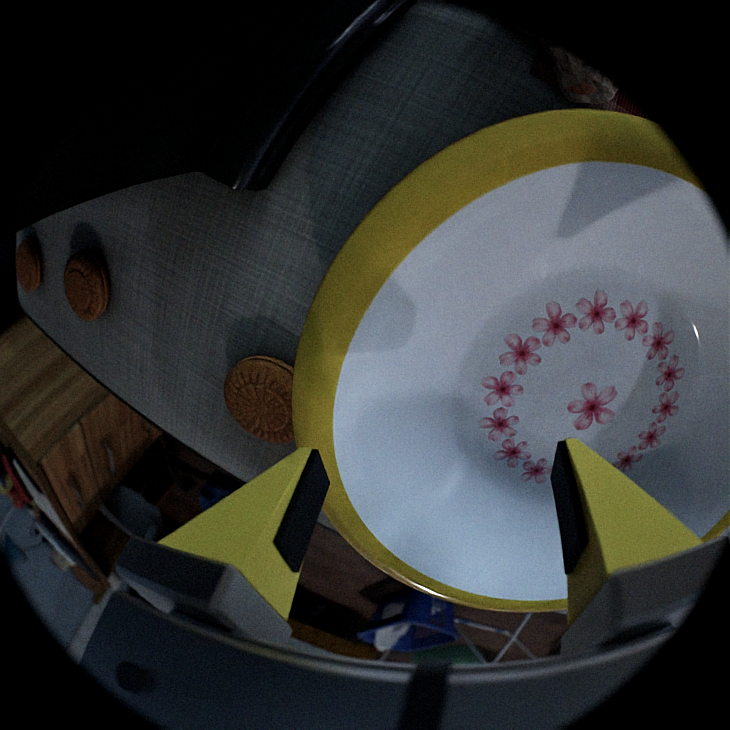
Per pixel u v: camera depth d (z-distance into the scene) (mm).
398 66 85
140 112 55
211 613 52
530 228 82
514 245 89
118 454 919
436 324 111
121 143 59
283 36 68
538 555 157
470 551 159
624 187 60
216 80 68
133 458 1039
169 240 144
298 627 1889
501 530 162
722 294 70
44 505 667
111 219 144
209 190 127
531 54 67
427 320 107
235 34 53
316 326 95
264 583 70
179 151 84
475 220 76
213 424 203
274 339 160
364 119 100
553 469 88
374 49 82
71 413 663
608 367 119
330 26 65
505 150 59
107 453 846
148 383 202
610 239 84
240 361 164
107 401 754
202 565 60
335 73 83
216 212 132
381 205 74
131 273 160
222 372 179
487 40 69
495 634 1901
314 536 1612
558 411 136
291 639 1784
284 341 159
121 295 170
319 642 1860
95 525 1259
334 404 111
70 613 1657
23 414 573
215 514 80
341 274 86
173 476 1498
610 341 114
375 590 1798
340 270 85
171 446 1363
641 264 90
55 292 187
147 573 58
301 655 50
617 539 51
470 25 66
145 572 59
